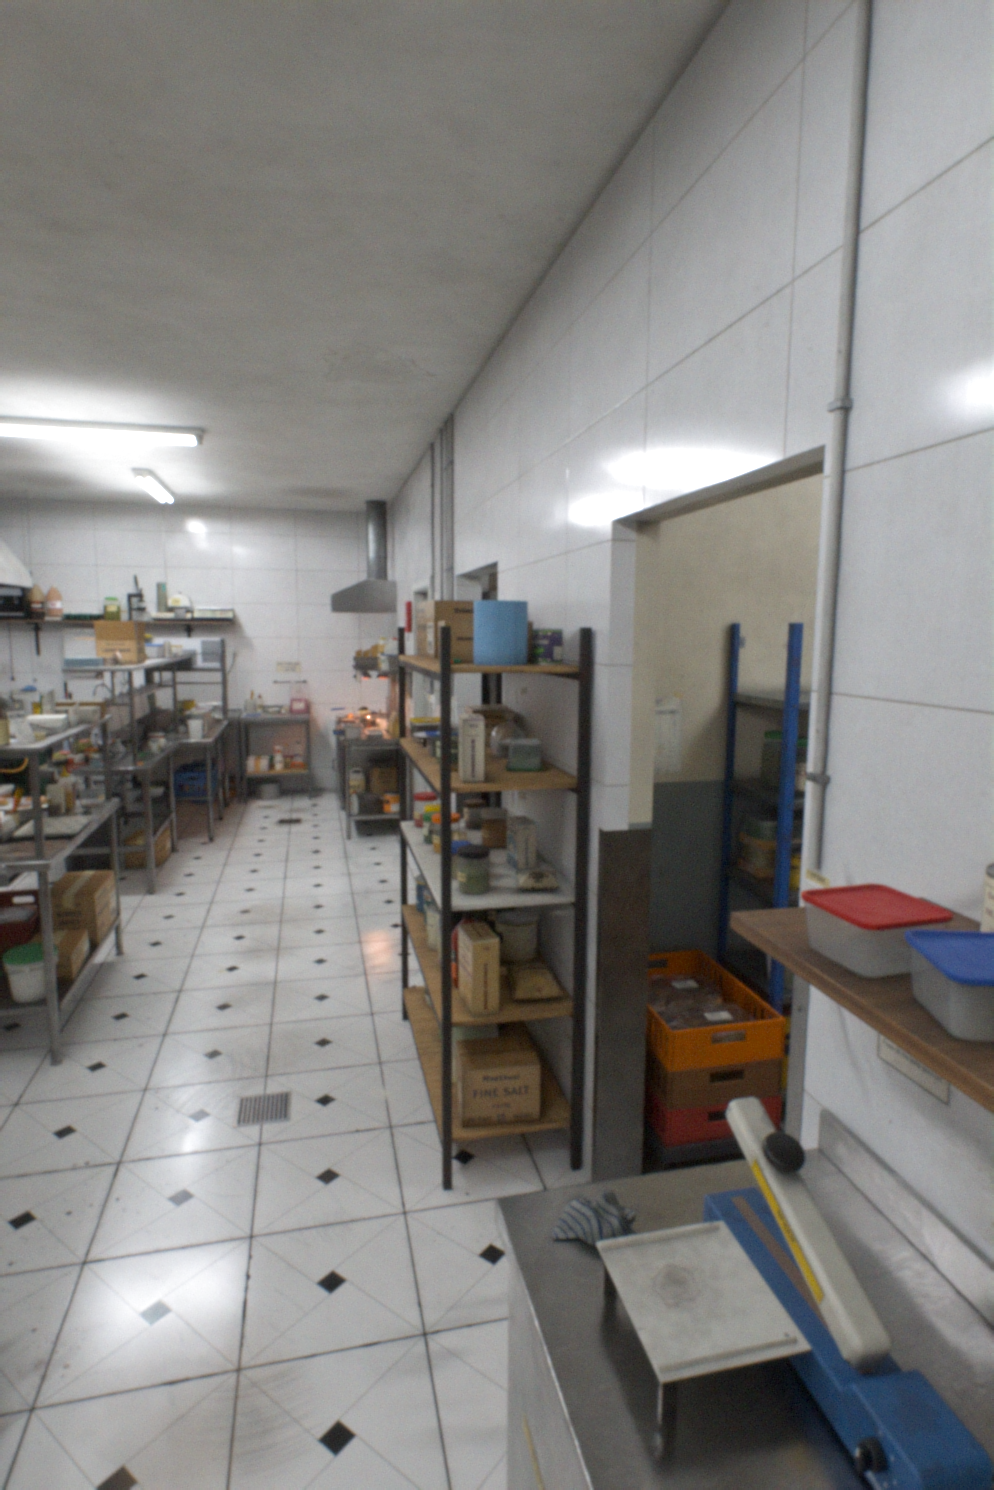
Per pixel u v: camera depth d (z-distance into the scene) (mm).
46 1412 1873
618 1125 2595
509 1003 2714
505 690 3648
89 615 8040
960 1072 710
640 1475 857
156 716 7089
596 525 2452
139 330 3444
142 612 8424
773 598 3136
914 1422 827
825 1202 1269
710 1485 847
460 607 3127
